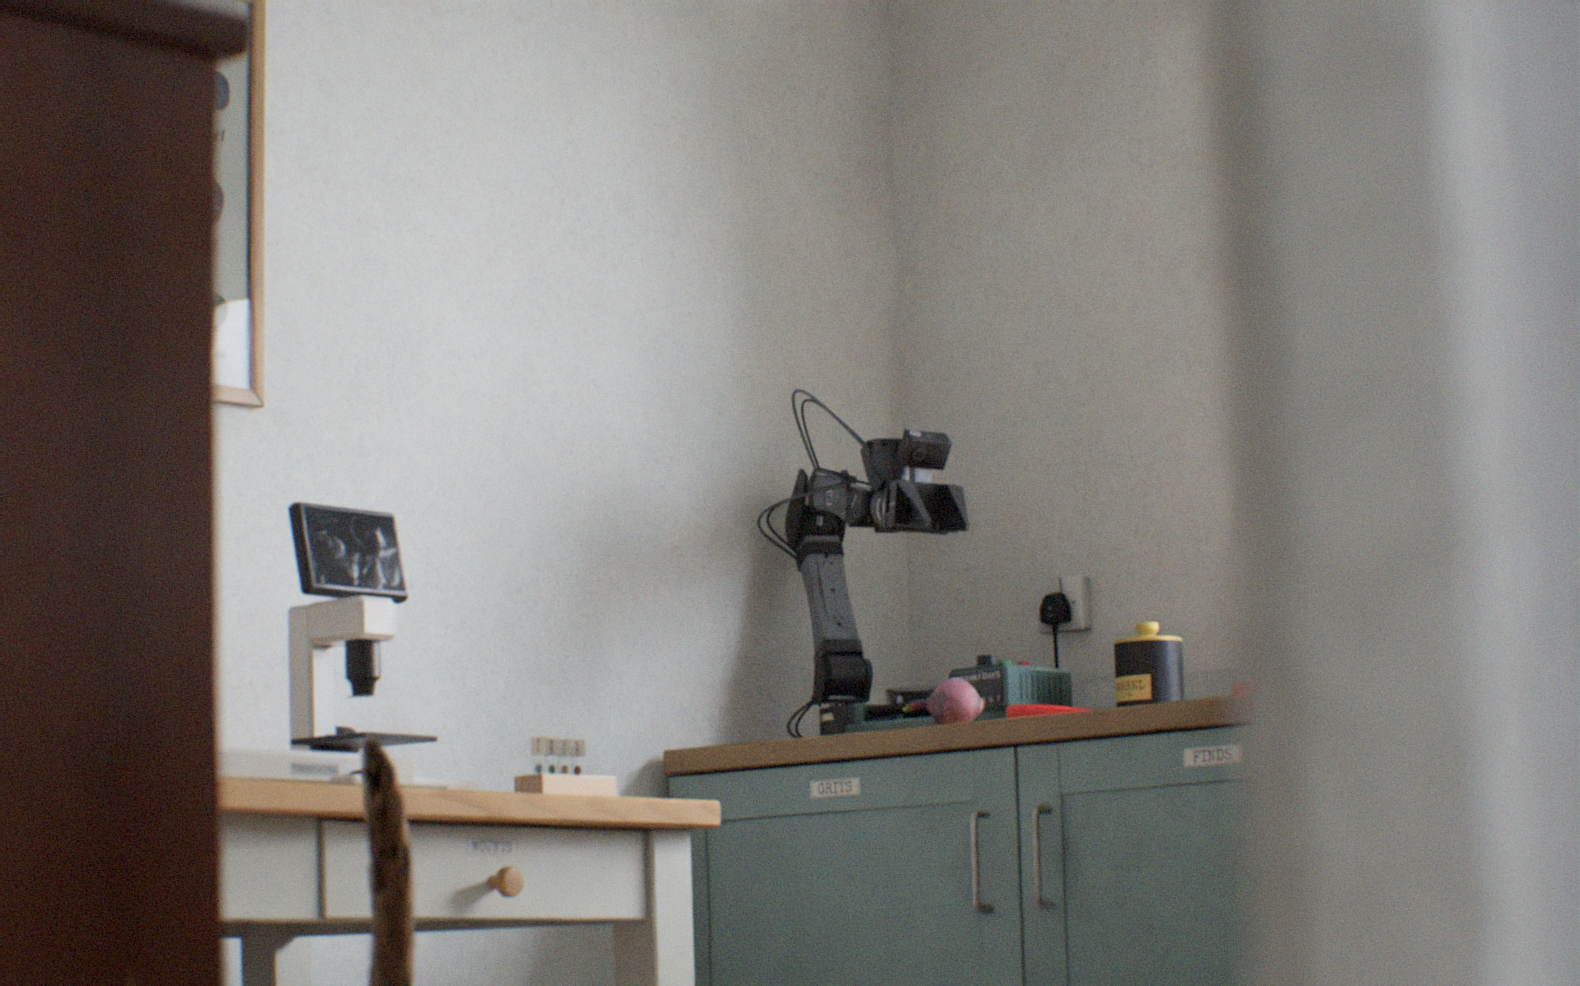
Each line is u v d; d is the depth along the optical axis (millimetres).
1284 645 620
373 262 4811
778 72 5561
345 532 4087
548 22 5150
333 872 3590
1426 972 592
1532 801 600
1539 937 596
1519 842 594
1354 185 617
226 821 3492
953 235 5669
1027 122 5593
